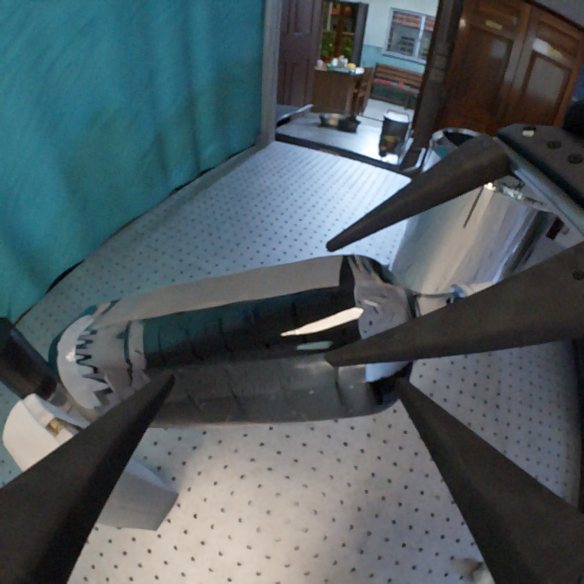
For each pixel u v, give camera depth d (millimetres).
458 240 388
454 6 1371
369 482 346
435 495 332
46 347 421
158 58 514
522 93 1330
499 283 84
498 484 55
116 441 68
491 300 82
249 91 871
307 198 787
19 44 224
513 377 462
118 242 618
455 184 133
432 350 92
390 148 1146
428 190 138
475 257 387
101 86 428
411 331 97
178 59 557
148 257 591
